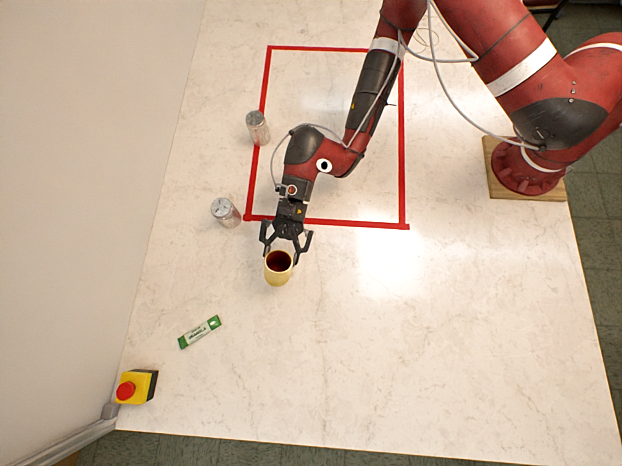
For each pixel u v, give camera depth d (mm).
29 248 492
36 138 494
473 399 692
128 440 1321
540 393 692
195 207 862
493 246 803
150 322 765
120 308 728
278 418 690
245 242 825
